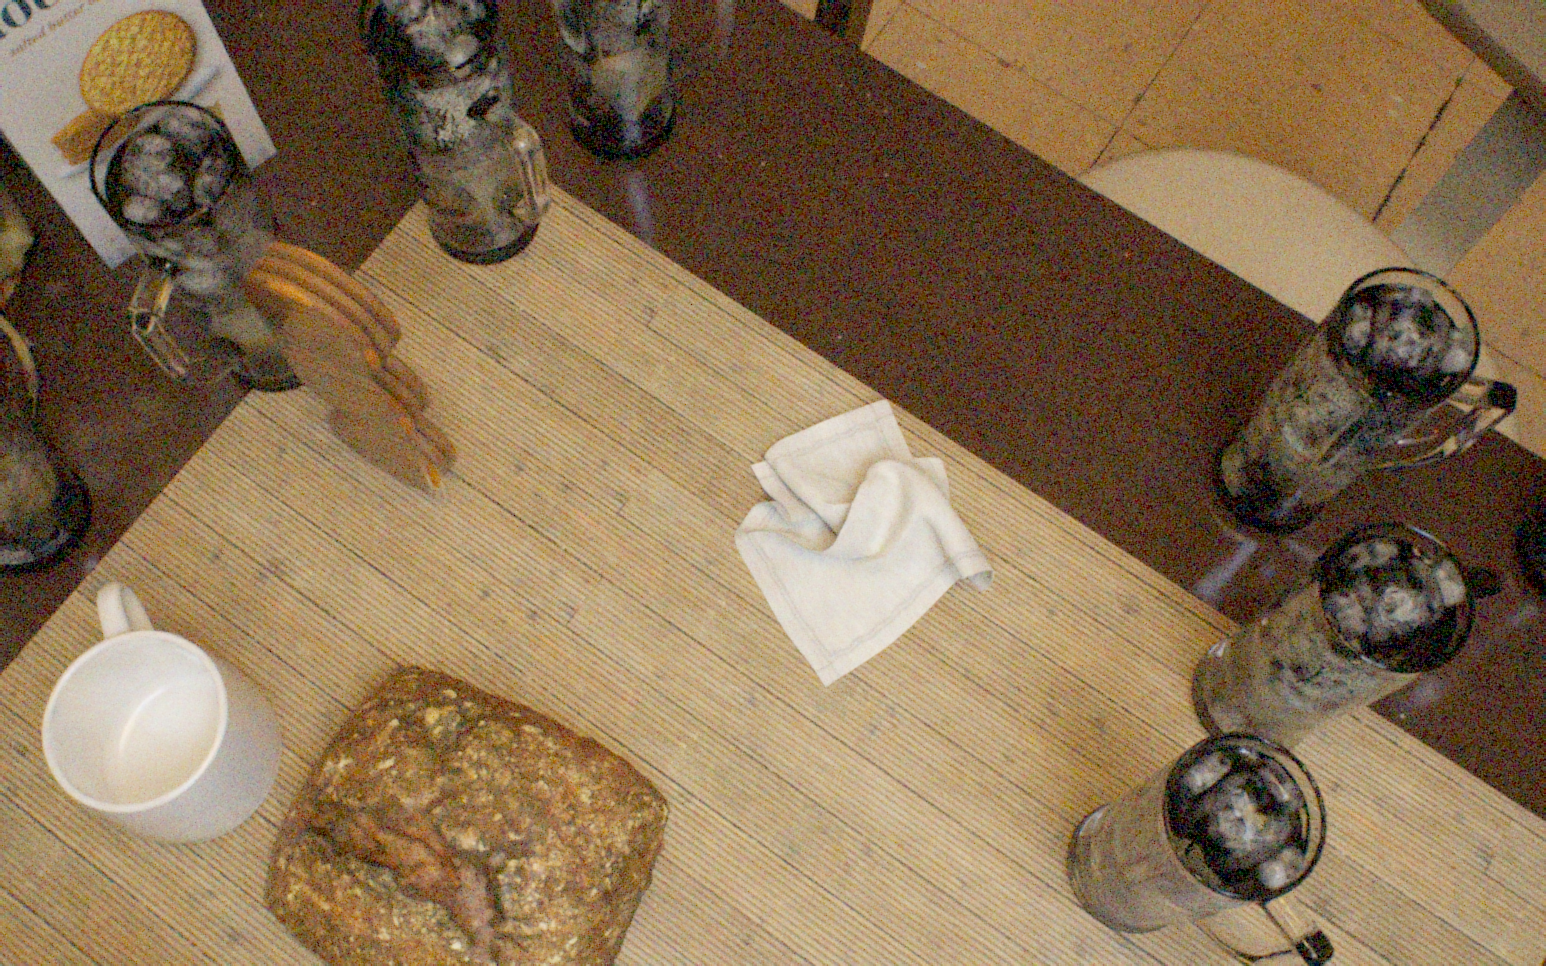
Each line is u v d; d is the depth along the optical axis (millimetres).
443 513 797
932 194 872
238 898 729
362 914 656
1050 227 867
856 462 811
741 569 791
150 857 735
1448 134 1796
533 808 667
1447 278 1731
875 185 873
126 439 809
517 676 769
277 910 681
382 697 710
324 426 811
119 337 828
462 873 656
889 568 781
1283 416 714
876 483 772
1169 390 835
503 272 845
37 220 851
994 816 753
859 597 786
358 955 660
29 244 825
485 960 653
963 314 847
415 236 851
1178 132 1786
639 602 784
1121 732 768
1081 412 830
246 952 721
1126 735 768
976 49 1817
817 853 744
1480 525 814
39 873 731
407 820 660
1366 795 761
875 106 891
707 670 773
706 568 791
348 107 881
